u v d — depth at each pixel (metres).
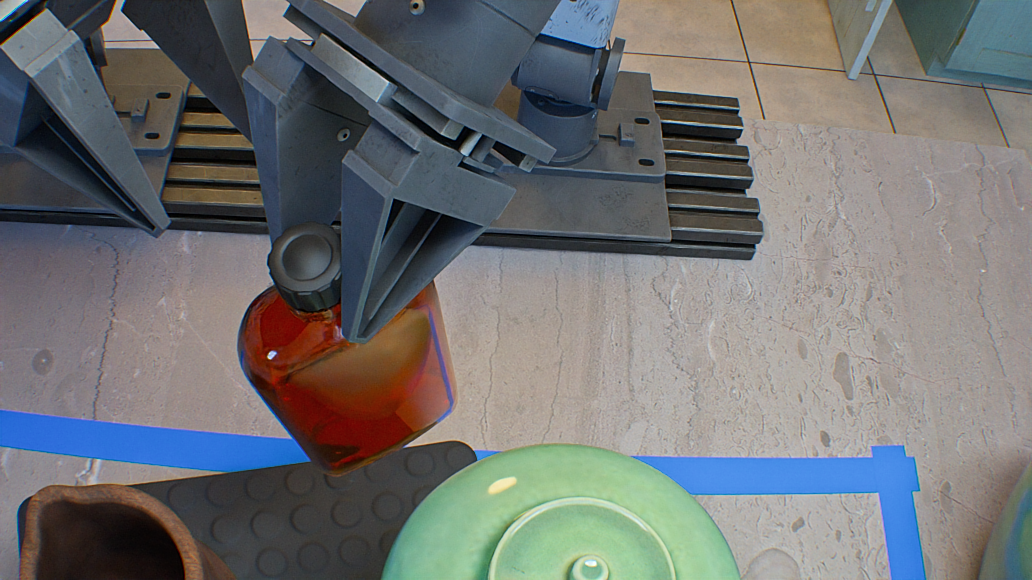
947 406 0.824
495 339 0.813
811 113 2.072
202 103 0.880
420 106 0.345
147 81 0.867
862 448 0.792
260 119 0.386
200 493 0.705
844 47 2.158
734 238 0.859
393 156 0.345
